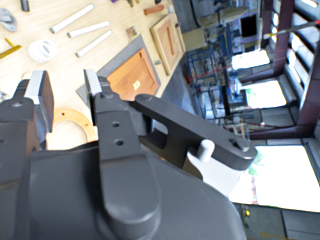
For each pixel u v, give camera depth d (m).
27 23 0.539
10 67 0.489
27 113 0.065
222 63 6.695
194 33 4.406
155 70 1.304
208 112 7.624
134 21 1.111
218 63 6.893
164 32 1.505
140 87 1.061
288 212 7.641
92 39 0.774
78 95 0.681
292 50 12.688
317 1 9.035
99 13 0.830
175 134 0.075
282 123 11.428
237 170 0.063
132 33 1.003
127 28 1.014
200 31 4.333
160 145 0.088
